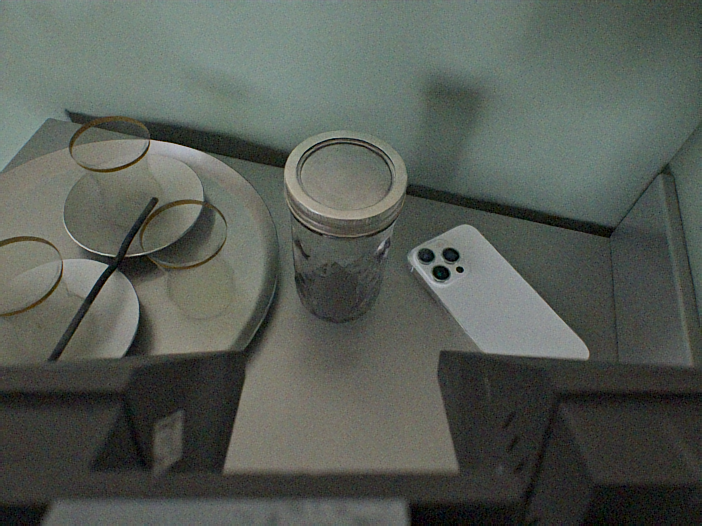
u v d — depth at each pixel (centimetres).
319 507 5.9
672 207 36.8
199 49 41.9
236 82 43.7
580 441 7.1
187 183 43.9
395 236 44.1
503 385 10.2
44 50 45.9
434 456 33.9
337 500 5.9
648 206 39.2
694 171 36.0
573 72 36.0
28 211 42.9
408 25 36.1
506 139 41.8
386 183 29.5
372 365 37.2
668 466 6.8
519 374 9.3
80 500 5.9
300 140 47.3
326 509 5.8
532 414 8.7
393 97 41.2
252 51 40.8
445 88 39.4
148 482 6.1
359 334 38.6
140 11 40.3
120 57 44.5
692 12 31.3
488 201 47.8
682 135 37.9
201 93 45.6
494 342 37.9
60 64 46.7
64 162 45.6
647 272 37.1
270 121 46.3
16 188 43.9
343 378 36.6
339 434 34.3
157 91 46.6
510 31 34.8
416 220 45.2
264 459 33.2
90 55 45.1
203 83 44.6
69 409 7.5
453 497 6.0
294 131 46.6
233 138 49.1
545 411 8.1
